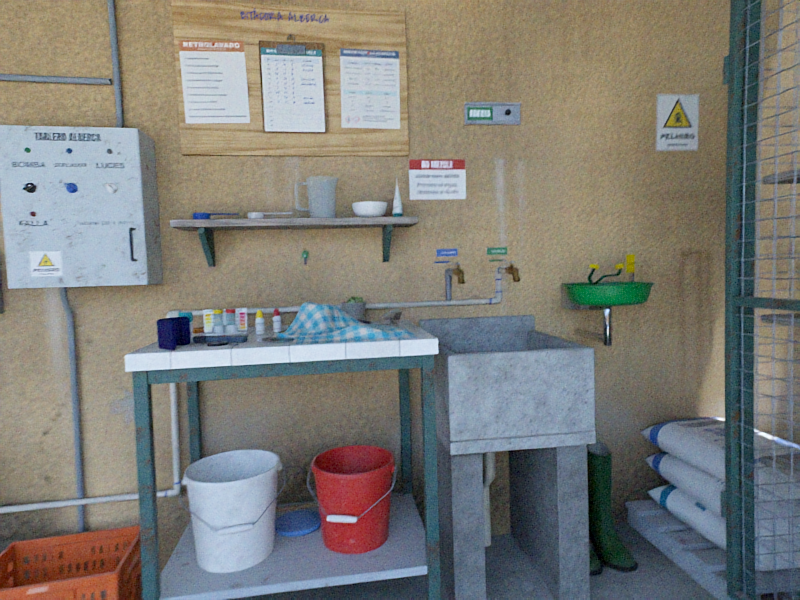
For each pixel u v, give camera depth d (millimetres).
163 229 1880
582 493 1671
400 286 2016
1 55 1781
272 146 1904
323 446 2004
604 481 1987
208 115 1866
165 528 1937
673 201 2161
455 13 1991
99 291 1861
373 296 2003
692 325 2204
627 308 2158
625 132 2115
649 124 2128
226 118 1875
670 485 2096
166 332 1413
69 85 1814
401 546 1646
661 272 2171
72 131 1670
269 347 1408
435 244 2027
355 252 1984
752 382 1472
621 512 2201
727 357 1478
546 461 1738
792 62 2203
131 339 1885
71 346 1834
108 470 1898
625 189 2129
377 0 1947
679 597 1717
